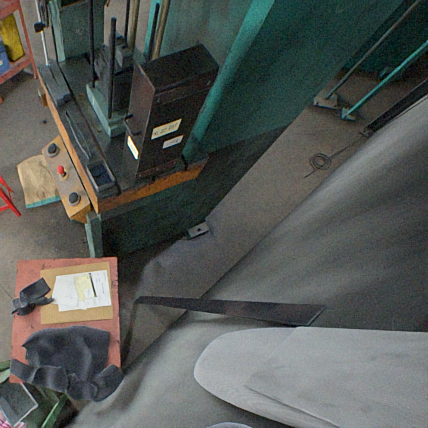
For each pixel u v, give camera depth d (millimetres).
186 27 568
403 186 585
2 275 1503
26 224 1581
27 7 2110
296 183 1561
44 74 718
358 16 470
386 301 327
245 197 1553
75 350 755
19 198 1632
